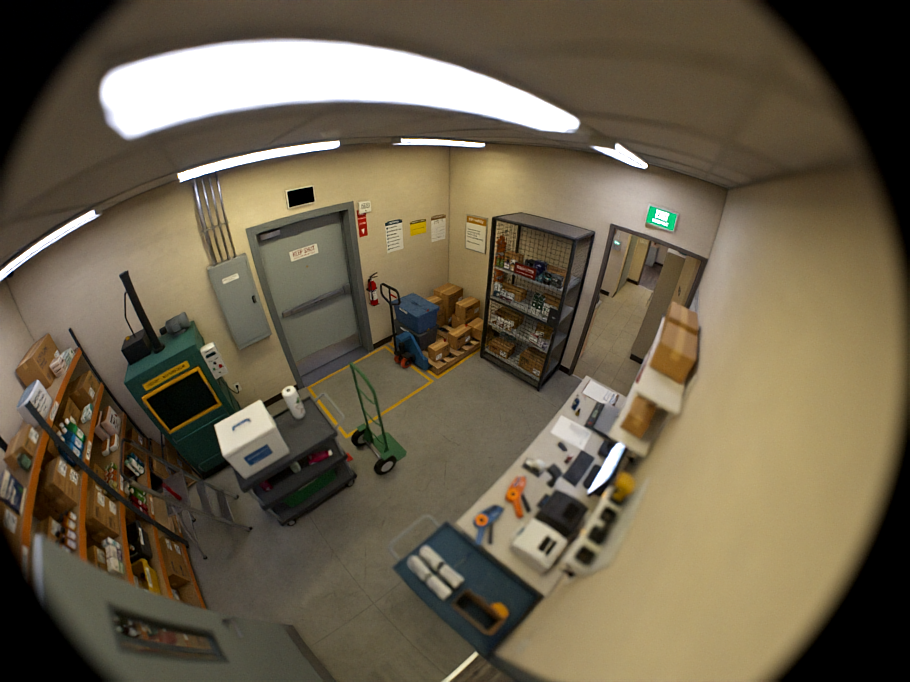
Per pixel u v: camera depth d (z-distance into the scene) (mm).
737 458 387
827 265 209
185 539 1776
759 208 672
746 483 307
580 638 467
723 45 104
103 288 1414
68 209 499
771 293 476
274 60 219
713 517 355
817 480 133
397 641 1433
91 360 1467
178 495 1493
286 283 3082
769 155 342
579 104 631
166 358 1756
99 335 1492
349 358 4141
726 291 1020
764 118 200
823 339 207
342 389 3634
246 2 113
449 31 272
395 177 3232
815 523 102
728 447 454
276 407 3331
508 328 3523
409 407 3410
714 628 149
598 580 713
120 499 1149
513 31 256
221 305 2340
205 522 1986
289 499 2036
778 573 116
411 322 3868
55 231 607
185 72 153
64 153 160
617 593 515
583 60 313
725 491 367
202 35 135
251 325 2672
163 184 1514
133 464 1634
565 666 390
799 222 327
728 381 637
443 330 4734
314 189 2620
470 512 1539
